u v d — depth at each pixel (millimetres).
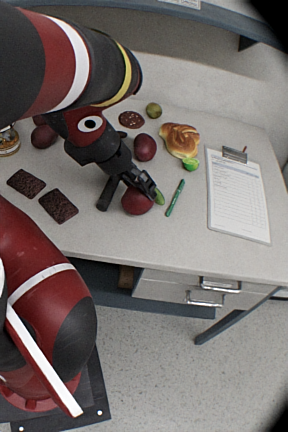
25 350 223
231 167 728
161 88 879
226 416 970
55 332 411
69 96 216
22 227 492
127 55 302
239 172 712
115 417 1170
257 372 1023
